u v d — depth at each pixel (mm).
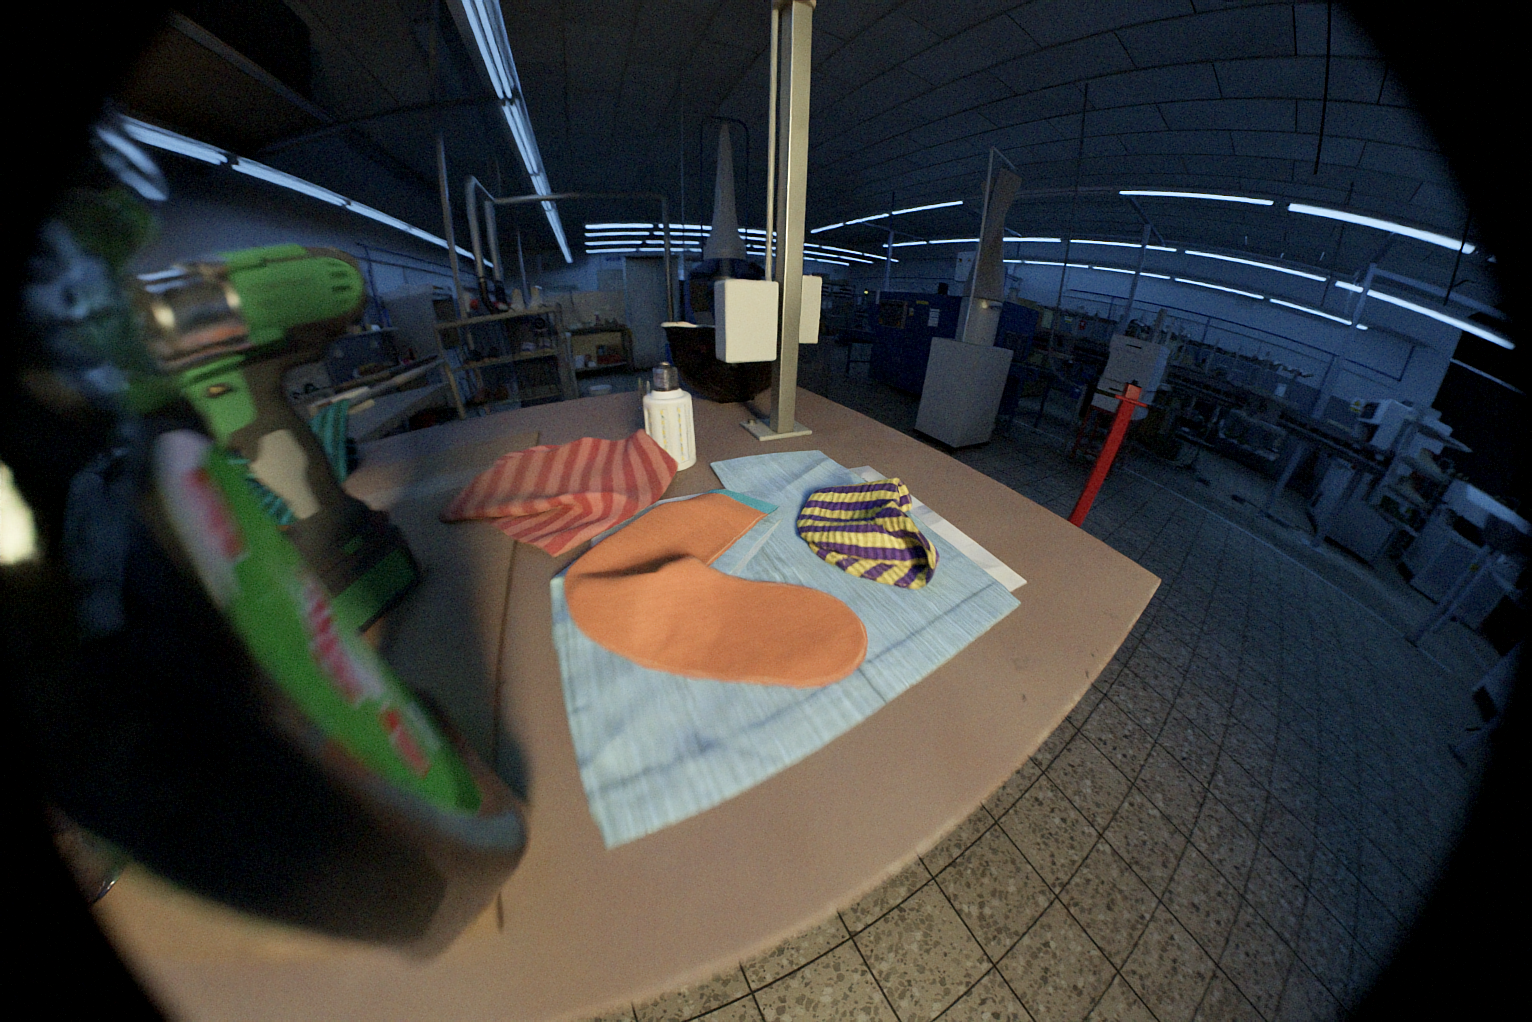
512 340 2363
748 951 78
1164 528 1977
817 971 483
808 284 374
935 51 1812
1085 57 1305
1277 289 2591
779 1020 402
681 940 79
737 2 1497
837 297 10144
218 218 800
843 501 285
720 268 3235
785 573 235
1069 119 2155
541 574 230
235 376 86
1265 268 2648
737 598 211
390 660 150
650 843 106
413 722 85
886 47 1889
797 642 184
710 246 3146
